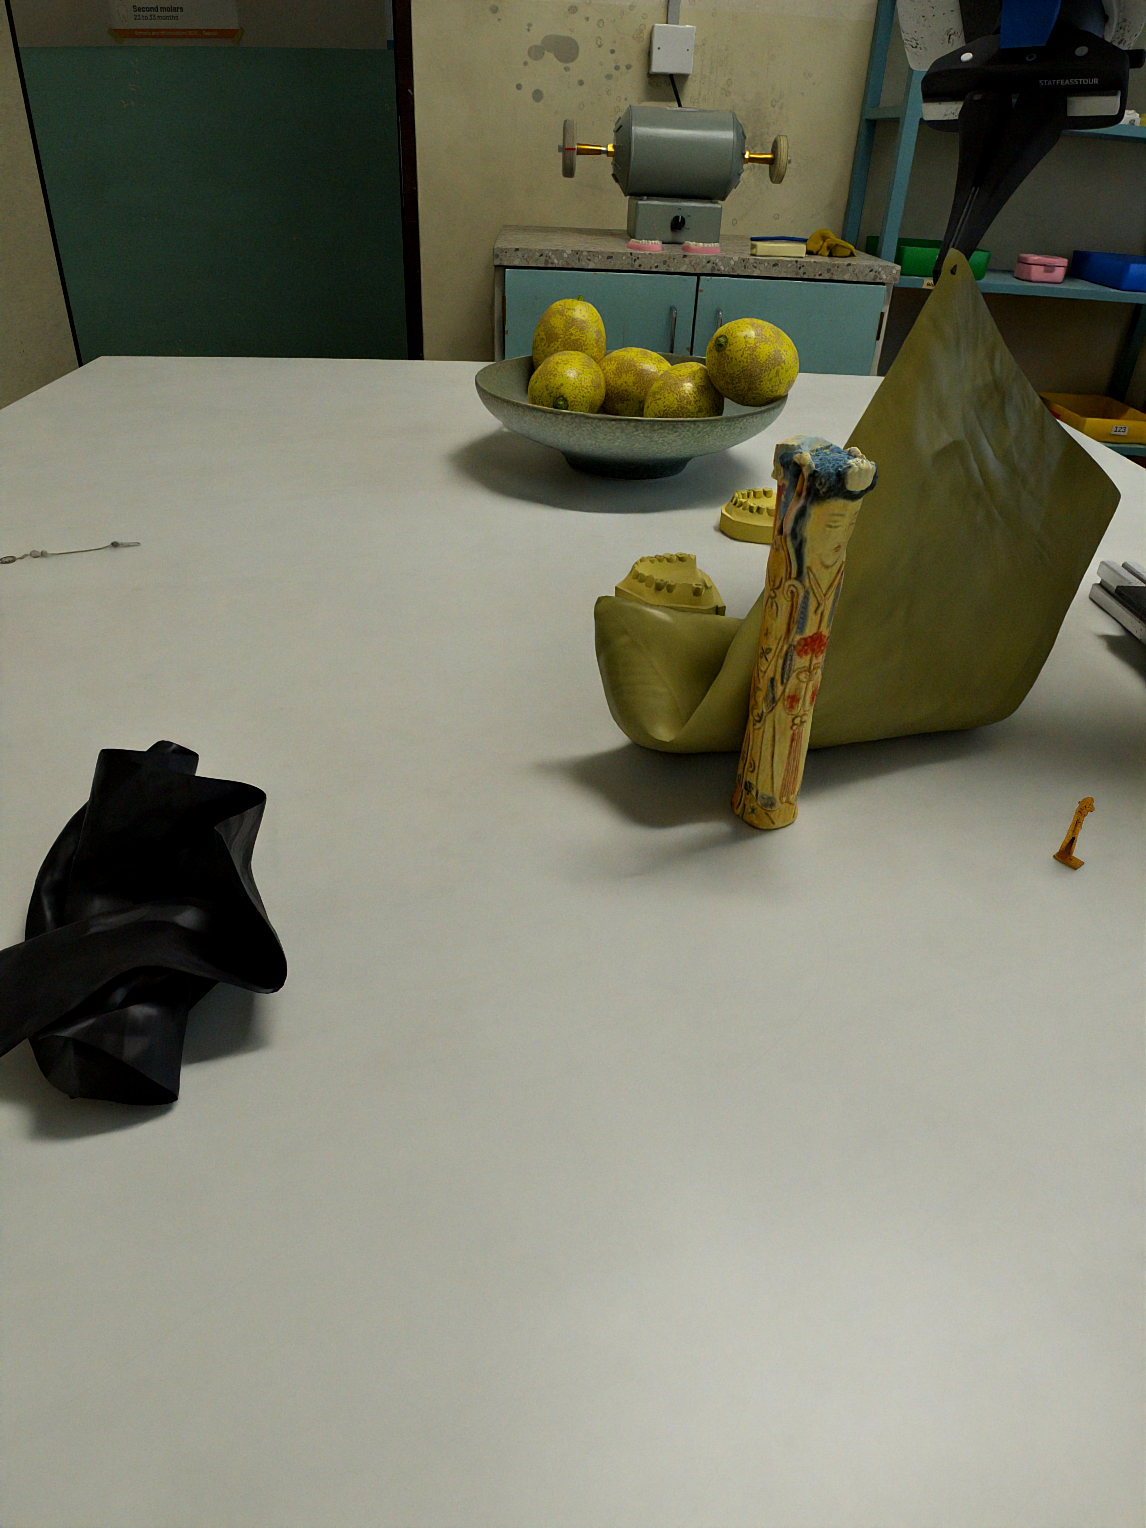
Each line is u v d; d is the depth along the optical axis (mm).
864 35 1905
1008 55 445
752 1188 299
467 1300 267
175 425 1018
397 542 749
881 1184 302
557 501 845
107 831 358
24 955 327
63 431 990
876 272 1690
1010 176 437
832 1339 261
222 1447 232
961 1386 251
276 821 448
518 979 371
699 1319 265
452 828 448
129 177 3210
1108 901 421
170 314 3468
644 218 1796
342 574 693
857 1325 264
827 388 1287
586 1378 250
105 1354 249
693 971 378
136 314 3462
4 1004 317
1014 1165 309
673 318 1696
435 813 458
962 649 491
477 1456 234
